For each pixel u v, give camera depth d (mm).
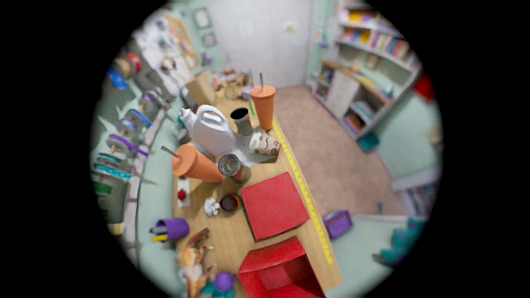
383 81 712
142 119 188
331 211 914
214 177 291
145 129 256
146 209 179
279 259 140
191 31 633
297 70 1914
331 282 124
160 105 339
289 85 2244
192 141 465
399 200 710
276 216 245
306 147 1377
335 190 1030
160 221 188
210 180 286
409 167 620
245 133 421
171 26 296
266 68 1713
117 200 96
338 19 609
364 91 979
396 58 354
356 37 663
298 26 1047
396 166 830
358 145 1292
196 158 201
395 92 616
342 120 1462
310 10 763
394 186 782
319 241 212
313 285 113
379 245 260
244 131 407
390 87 549
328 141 1390
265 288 140
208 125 274
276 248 193
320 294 80
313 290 98
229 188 329
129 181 147
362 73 955
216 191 326
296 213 243
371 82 810
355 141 1335
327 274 144
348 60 1050
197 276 105
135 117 166
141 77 191
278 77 1993
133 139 196
